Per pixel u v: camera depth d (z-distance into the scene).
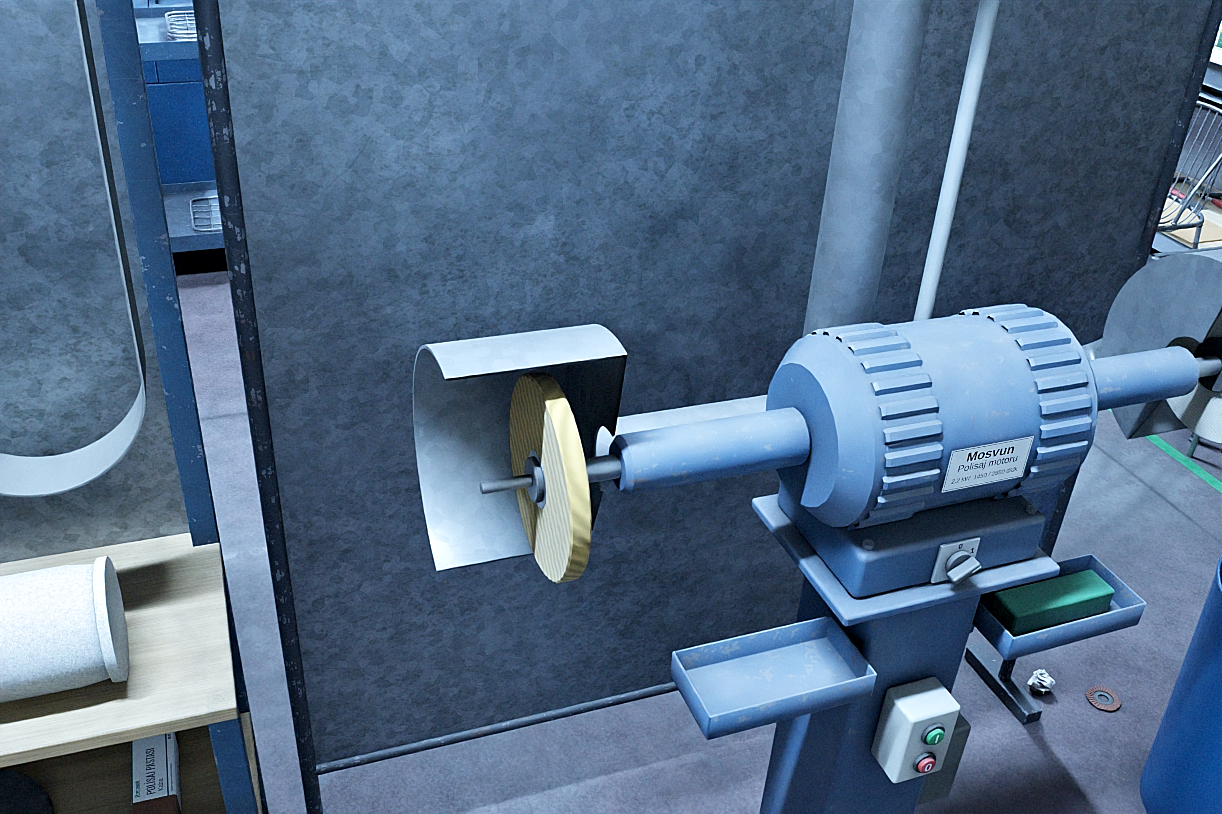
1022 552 1.206
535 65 1.226
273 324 1.273
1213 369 1.290
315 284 1.267
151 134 1.020
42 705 1.045
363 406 1.370
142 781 1.262
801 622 1.241
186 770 1.328
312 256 1.248
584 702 1.792
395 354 1.349
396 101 1.192
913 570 1.154
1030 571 1.204
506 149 1.265
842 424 1.049
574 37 1.225
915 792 1.415
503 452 1.159
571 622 1.688
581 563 0.979
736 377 1.556
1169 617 2.419
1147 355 1.251
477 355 0.948
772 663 1.228
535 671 1.715
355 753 1.671
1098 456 2.980
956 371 1.079
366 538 1.474
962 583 1.181
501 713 1.737
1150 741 2.102
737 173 1.387
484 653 1.657
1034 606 1.277
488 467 1.155
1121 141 1.584
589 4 1.212
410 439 1.419
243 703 1.405
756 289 1.490
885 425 1.040
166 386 1.151
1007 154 1.522
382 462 1.422
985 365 1.091
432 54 1.180
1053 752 2.069
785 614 1.855
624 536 1.635
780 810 1.498
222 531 2.516
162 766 1.282
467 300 1.346
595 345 0.974
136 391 1.174
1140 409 1.367
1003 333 1.127
